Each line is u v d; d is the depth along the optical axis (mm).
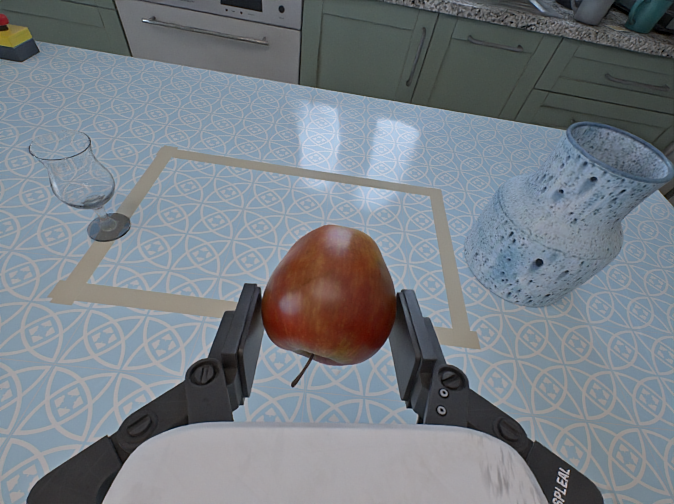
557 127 1196
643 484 371
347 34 1034
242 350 114
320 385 391
